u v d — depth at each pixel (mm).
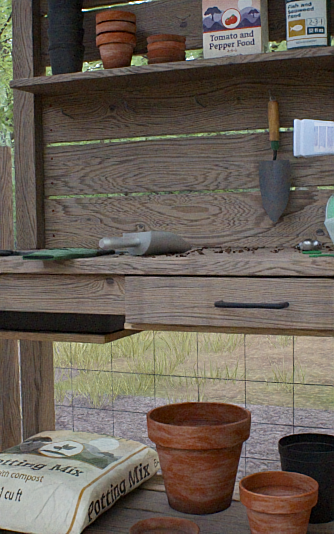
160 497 1906
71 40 2023
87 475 1734
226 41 1860
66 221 2180
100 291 1527
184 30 2011
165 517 1703
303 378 4438
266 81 1932
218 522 1735
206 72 1898
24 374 2215
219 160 1993
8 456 1857
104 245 1519
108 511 1818
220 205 1998
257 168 1954
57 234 2194
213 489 1772
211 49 1876
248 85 1951
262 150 1946
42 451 1878
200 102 2005
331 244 1890
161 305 1460
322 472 1689
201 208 2019
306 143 1501
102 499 1715
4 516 1669
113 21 1950
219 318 1416
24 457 1842
